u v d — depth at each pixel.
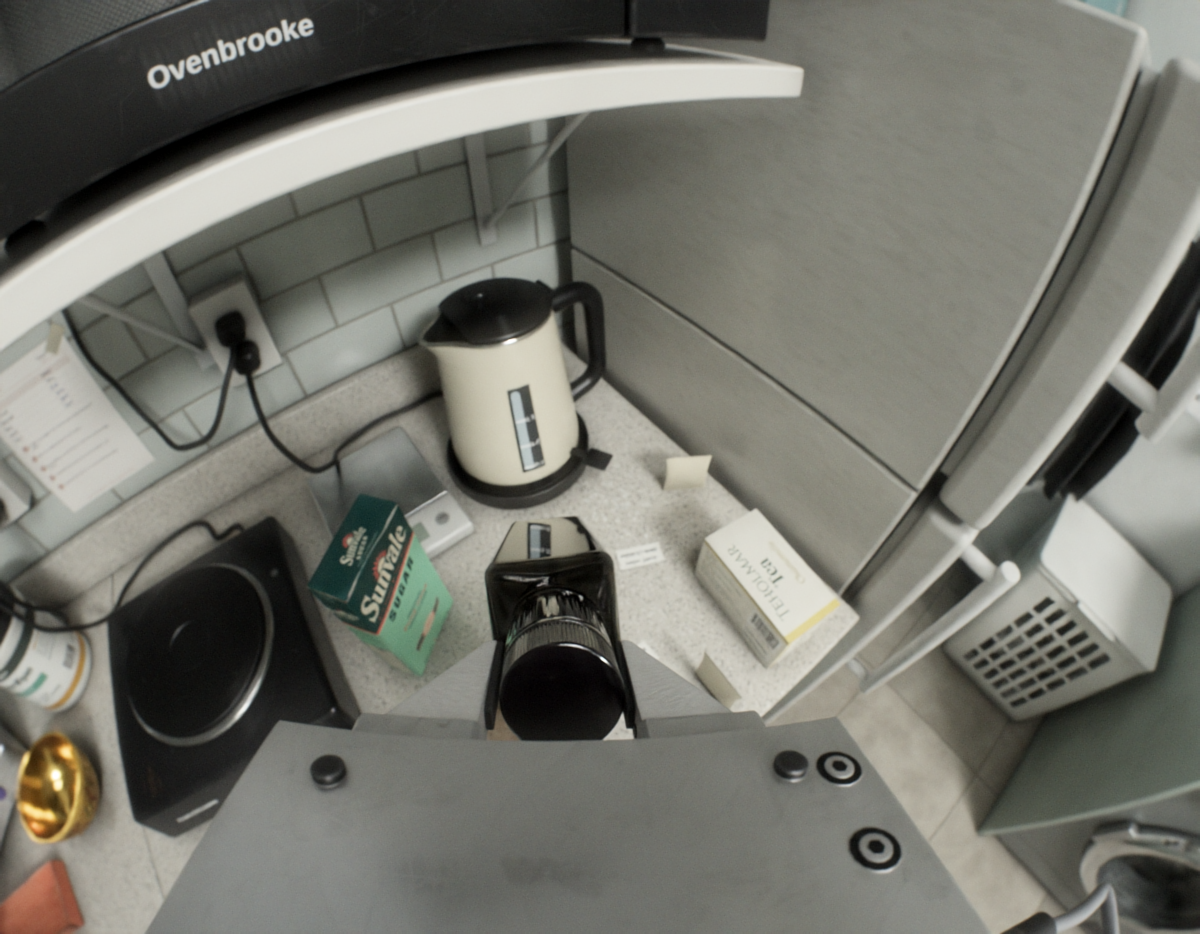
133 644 0.372
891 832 0.058
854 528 0.468
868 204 0.300
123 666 0.365
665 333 0.582
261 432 0.567
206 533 0.556
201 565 0.449
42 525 0.410
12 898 0.197
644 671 0.126
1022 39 0.156
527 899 0.051
